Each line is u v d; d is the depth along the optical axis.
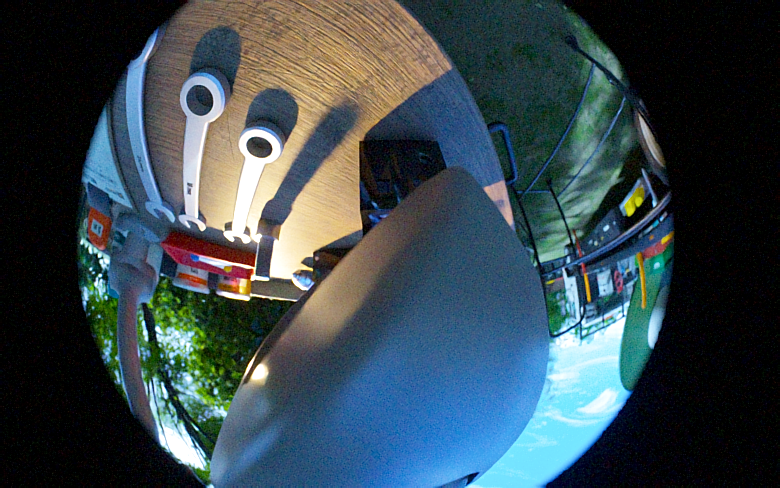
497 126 0.167
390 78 0.070
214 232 0.206
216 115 0.060
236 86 0.056
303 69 0.060
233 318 1.399
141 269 0.129
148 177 0.072
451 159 0.124
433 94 0.077
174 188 0.107
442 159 0.101
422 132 0.103
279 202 0.162
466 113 0.086
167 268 0.285
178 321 0.920
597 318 1.783
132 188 0.073
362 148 0.103
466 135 0.102
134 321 0.076
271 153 0.099
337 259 0.280
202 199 0.135
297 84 0.067
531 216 1.836
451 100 0.079
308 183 0.142
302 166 0.124
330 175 0.136
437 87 0.073
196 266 0.295
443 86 0.072
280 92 0.069
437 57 0.057
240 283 0.386
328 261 0.282
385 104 0.084
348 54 0.056
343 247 0.286
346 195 0.163
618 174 0.701
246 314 1.442
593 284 2.152
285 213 0.182
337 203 0.173
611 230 0.989
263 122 0.080
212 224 0.185
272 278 0.525
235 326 1.325
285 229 0.216
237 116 0.074
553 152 0.638
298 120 0.088
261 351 0.059
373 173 0.096
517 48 0.325
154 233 0.164
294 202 0.165
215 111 0.058
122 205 0.077
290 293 0.580
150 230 0.153
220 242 0.241
